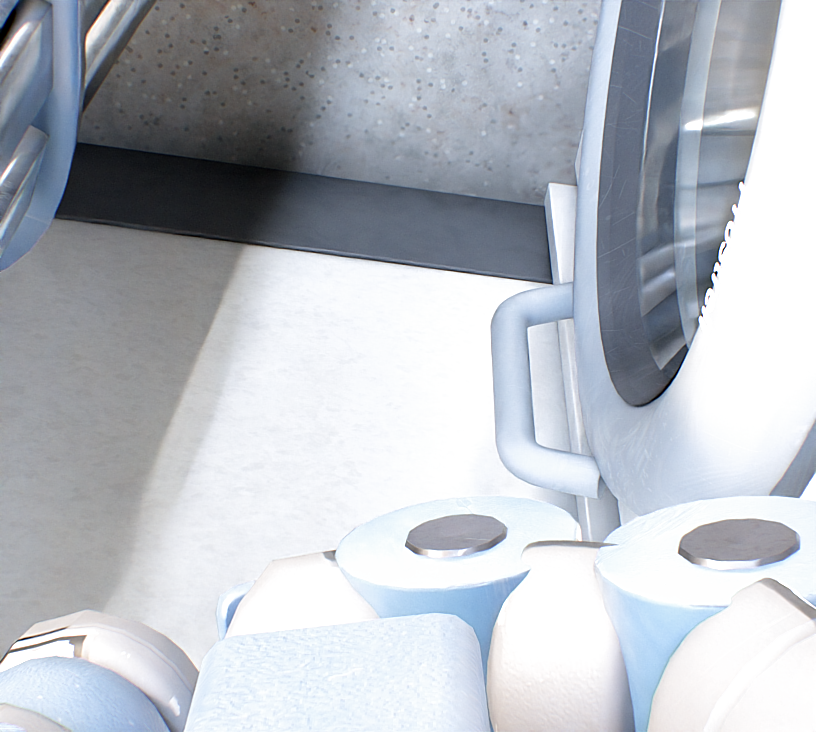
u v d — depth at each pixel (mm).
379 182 1328
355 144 1310
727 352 646
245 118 1298
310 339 1164
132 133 1306
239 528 1009
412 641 91
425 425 1109
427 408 1124
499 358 909
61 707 172
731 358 646
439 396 1135
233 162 1319
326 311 1192
